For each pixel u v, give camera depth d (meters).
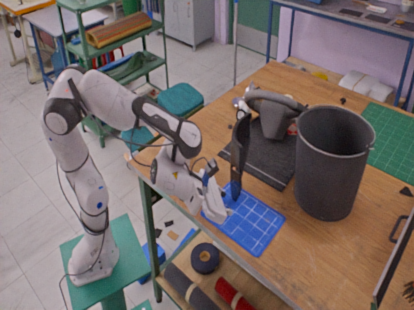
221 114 1.953
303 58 4.143
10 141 3.412
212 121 1.905
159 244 2.364
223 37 4.946
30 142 3.391
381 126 1.822
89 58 2.903
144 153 1.715
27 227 2.606
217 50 4.859
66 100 1.042
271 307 1.867
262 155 1.672
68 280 1.456
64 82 1.085
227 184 1.535
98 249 1.432
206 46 4.970
